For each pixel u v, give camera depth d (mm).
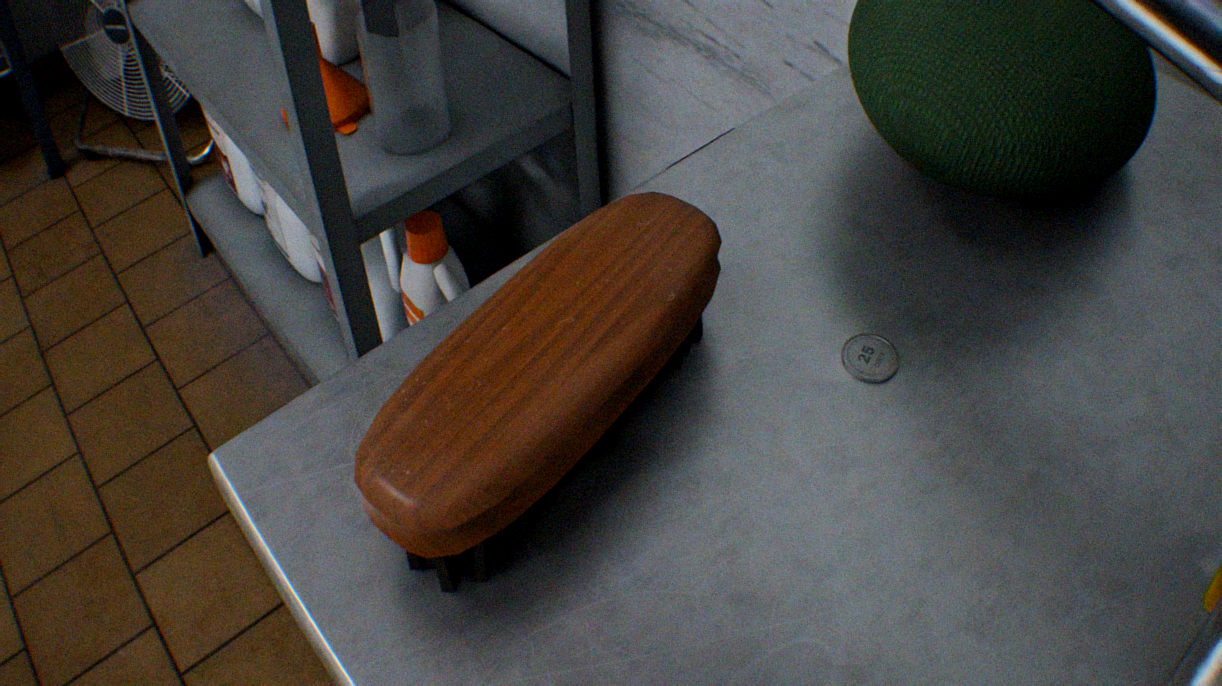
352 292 1122
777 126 506
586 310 348
